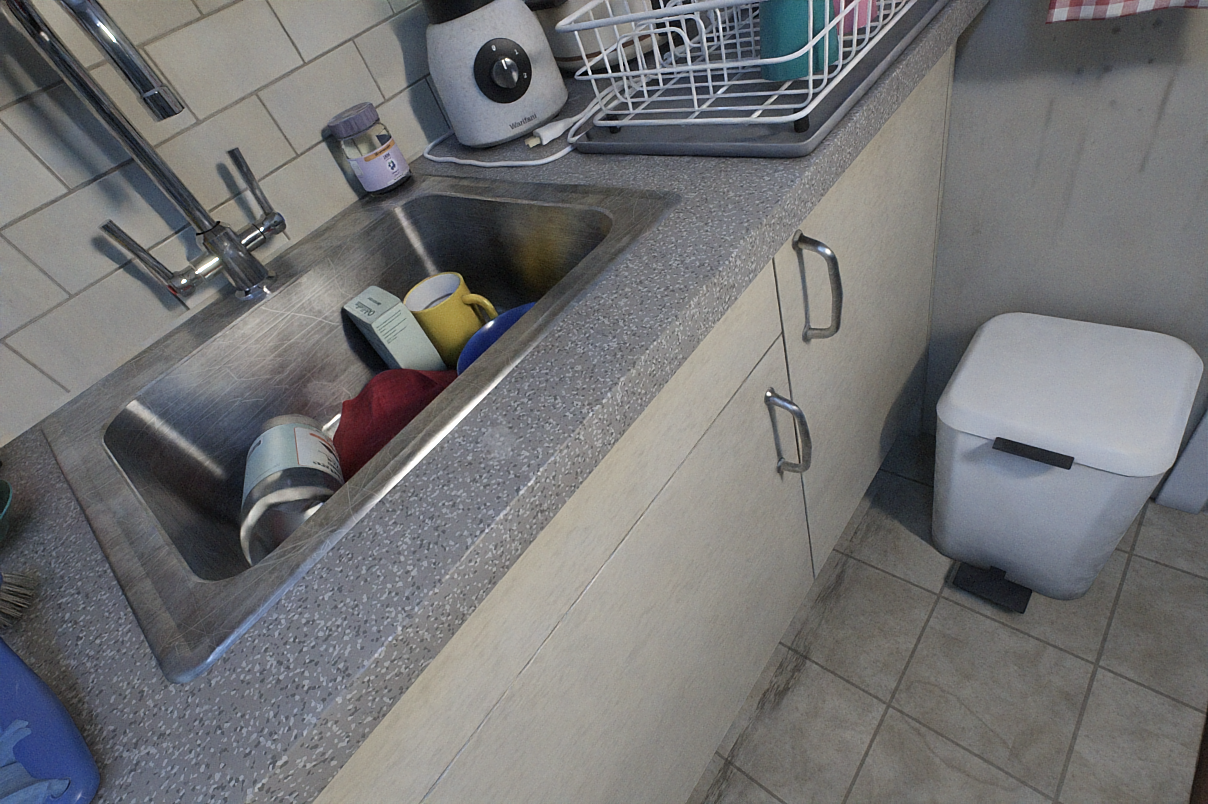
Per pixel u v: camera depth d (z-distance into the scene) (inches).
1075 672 37.57
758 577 32.25
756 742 40.47
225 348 26.41
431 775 17.02
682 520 23.82
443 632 13.46
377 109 32.68
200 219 25.68
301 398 29.27
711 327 18.20
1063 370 33.78
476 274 32.41
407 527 14.44
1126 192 31.46
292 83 29.36
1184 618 37.76
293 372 28.71
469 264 32.16
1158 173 30.13
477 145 31.67
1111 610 39.22
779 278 24.04
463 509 14.26
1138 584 39.75
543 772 21.54
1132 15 26.88
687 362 20.73
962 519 40.36
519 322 18.94
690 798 39.47
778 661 43.58
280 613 13.83
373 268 30.28
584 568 19.70
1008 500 36.32
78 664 14.80
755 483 28.21
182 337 27.14
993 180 34.98
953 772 36.10
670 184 22.39
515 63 28.86
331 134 31.39
